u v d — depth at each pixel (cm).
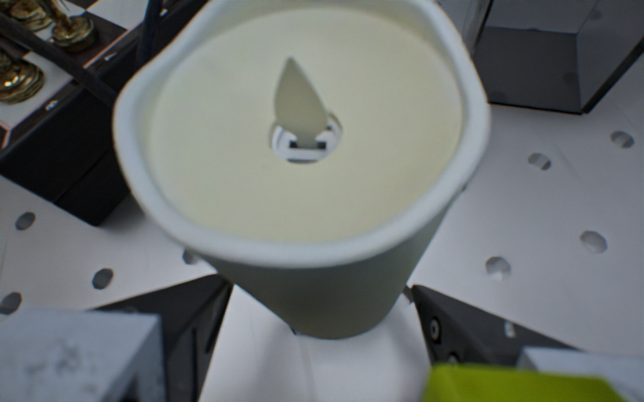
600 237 17.7
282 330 16.9
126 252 19.6
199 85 8.5
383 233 5.5
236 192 7.4
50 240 20.4
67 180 17.5
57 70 17.5
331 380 15.7
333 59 9.0
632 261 16.9
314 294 7.0
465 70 7.1
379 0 8.2
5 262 20.0
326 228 6.5
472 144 5.8
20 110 16.4
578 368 5.7
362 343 16.3
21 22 18.6
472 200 19.1
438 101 7.4
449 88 7.3
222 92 8.7
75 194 18.2
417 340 16.1
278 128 8.8
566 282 16.7
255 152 8.1
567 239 17.7
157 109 7.8
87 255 19.7
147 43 16.3
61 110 15.7
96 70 16.6
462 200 19.2
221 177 7.6
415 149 7.2
